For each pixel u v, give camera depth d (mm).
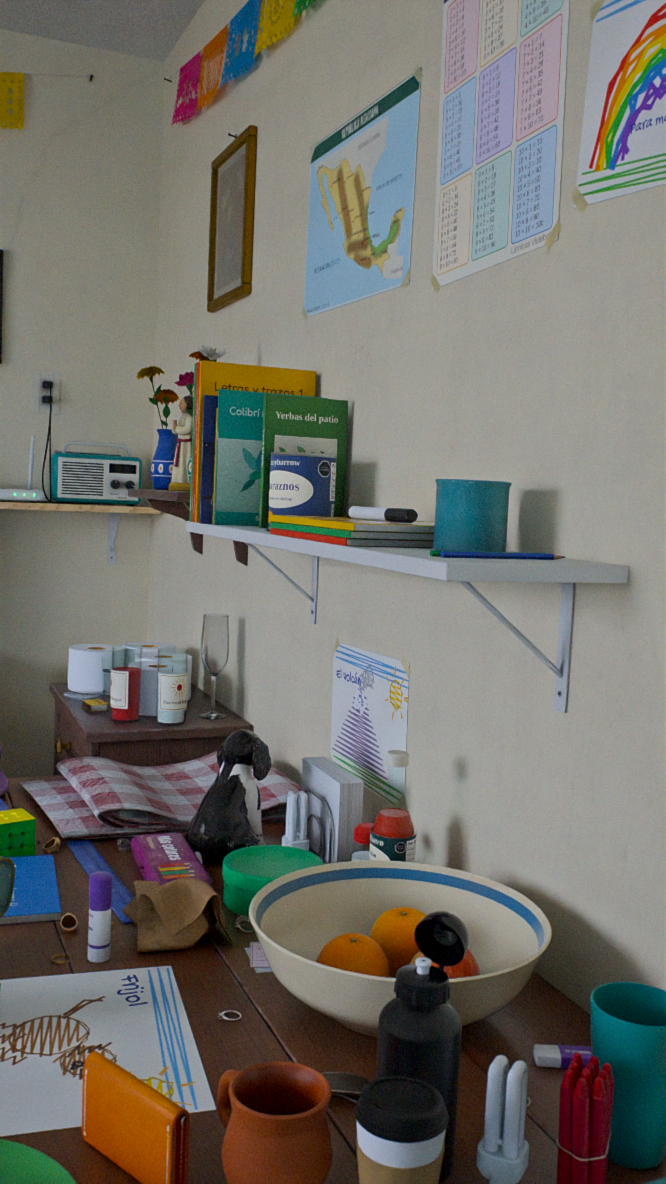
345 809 1479
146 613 3069
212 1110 902
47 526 2937
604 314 1109
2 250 2801
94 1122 841
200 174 2575
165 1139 780
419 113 1503
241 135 2210
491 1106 799
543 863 1206
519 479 1257
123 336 2964
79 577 2985
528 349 1241
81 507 2799
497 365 1305
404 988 818
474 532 1153
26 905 1292
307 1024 1056
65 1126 870
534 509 1227
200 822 1497
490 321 1321
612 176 1096
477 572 1000
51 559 2950
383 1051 822
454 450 1403
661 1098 838
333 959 1052
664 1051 831
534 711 1225
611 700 1094
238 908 1316
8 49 2775
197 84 2547
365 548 1178
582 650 1141
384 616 1599
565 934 1166
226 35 2380
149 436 3020
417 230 1506
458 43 1398
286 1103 815
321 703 1830
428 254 1475
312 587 1862
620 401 1084
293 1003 1098
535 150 1228
